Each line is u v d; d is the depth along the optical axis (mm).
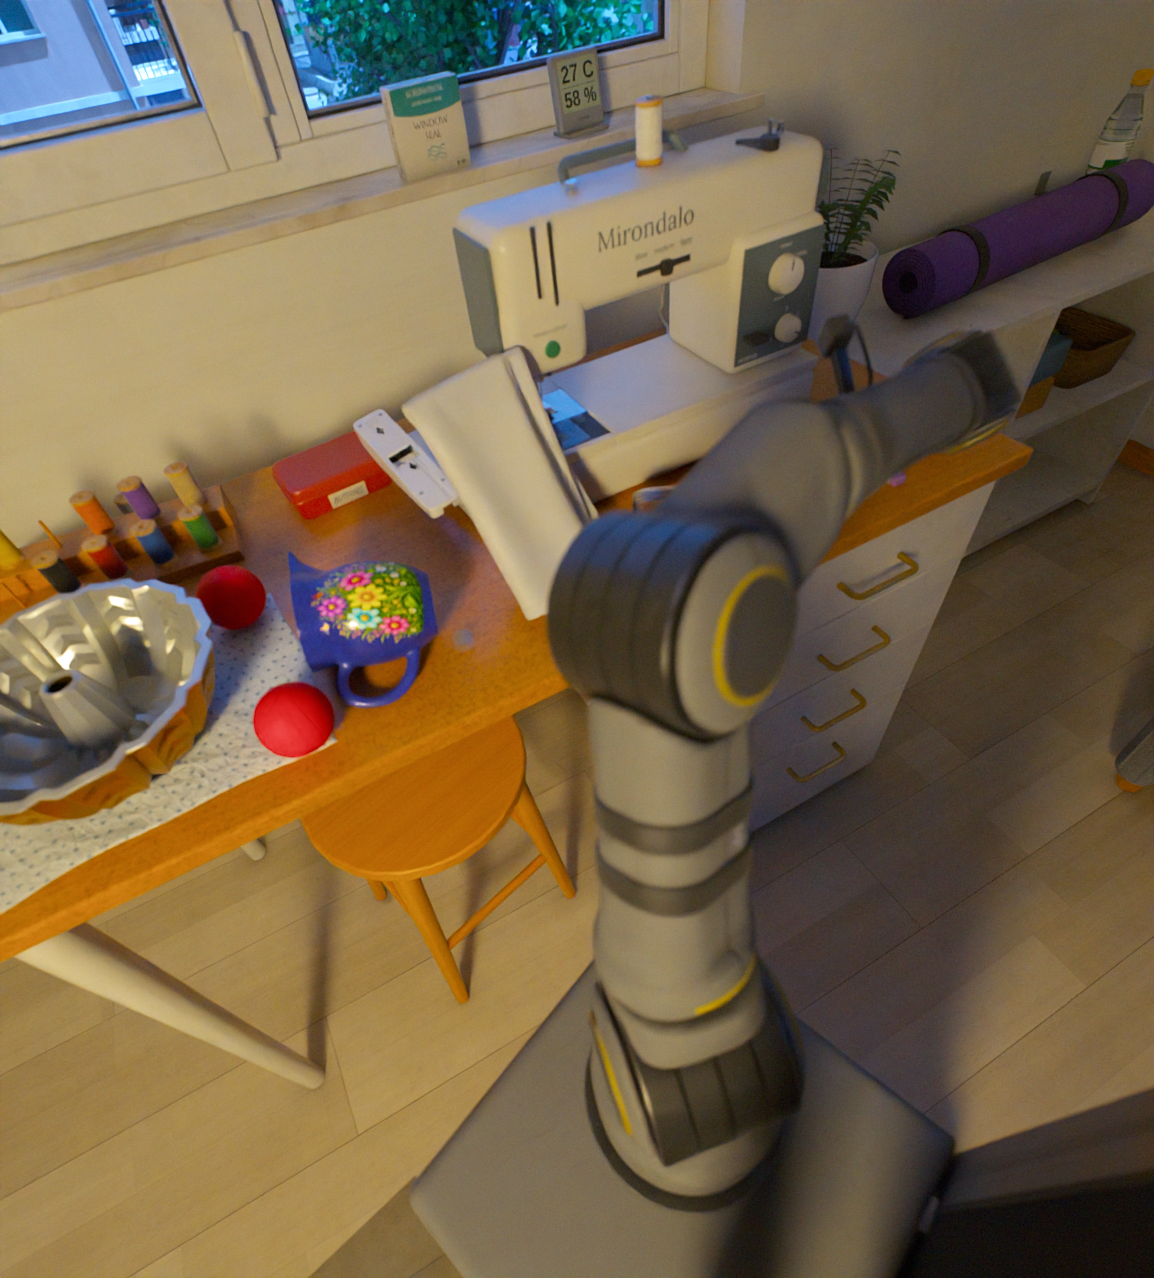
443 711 638
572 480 704
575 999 571
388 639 627
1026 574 1685
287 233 903
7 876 569
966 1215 410
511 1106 525
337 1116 1076
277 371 1032
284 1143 1060
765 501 285
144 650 696
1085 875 1203
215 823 583
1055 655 1517
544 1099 526
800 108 1156
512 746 956
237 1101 1104
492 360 646
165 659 694
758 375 813
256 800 594
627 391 819
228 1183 1033
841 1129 496
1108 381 1559
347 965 1228
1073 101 1424
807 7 1058
